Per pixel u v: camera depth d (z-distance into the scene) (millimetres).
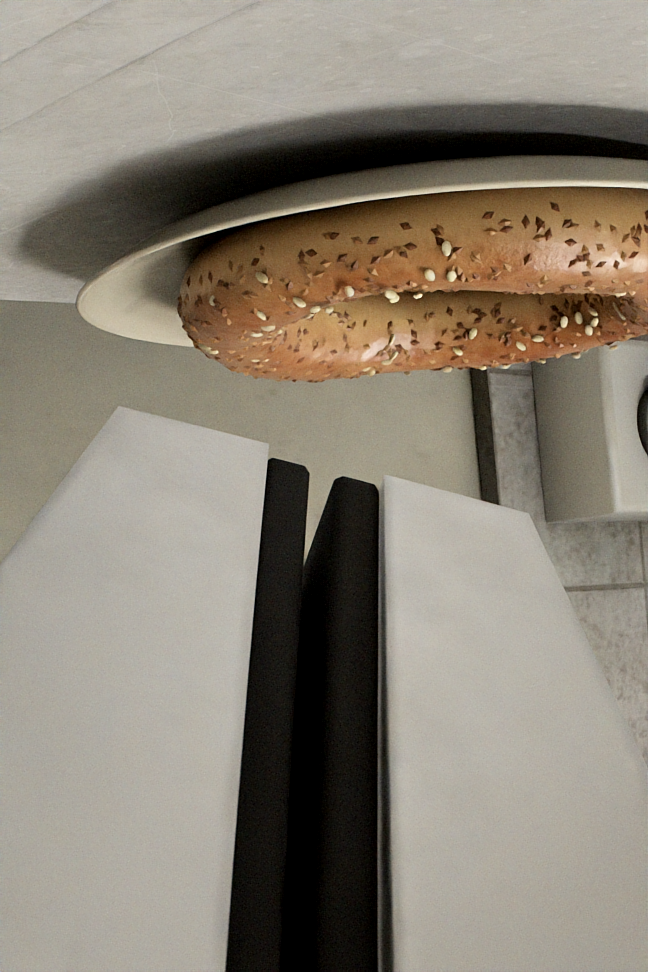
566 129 372
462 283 384
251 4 277
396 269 380
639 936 59
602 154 396
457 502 76
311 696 68
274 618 66
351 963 55
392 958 54
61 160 354
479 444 795
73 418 639
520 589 72
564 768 64
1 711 56
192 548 67
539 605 72
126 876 52
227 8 276
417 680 65
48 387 631
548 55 318
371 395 749
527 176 349
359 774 62
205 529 68
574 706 67
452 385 785
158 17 276
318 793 61
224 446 73
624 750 66
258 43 296
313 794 62
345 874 58
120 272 402
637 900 60
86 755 56
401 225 375
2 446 617
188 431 73
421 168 355
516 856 59
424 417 772
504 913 57
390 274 381
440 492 76
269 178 391
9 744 55
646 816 64
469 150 383
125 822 54
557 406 800
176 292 457
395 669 65
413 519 74
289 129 353
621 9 294
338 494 75
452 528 74
